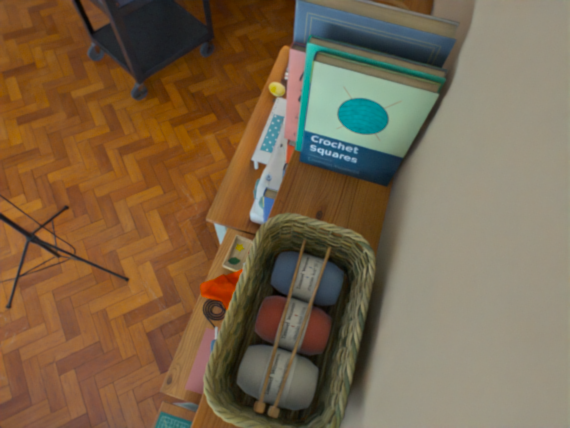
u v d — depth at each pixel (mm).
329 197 718
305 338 549
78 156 2538
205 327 1346
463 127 405
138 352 2051
